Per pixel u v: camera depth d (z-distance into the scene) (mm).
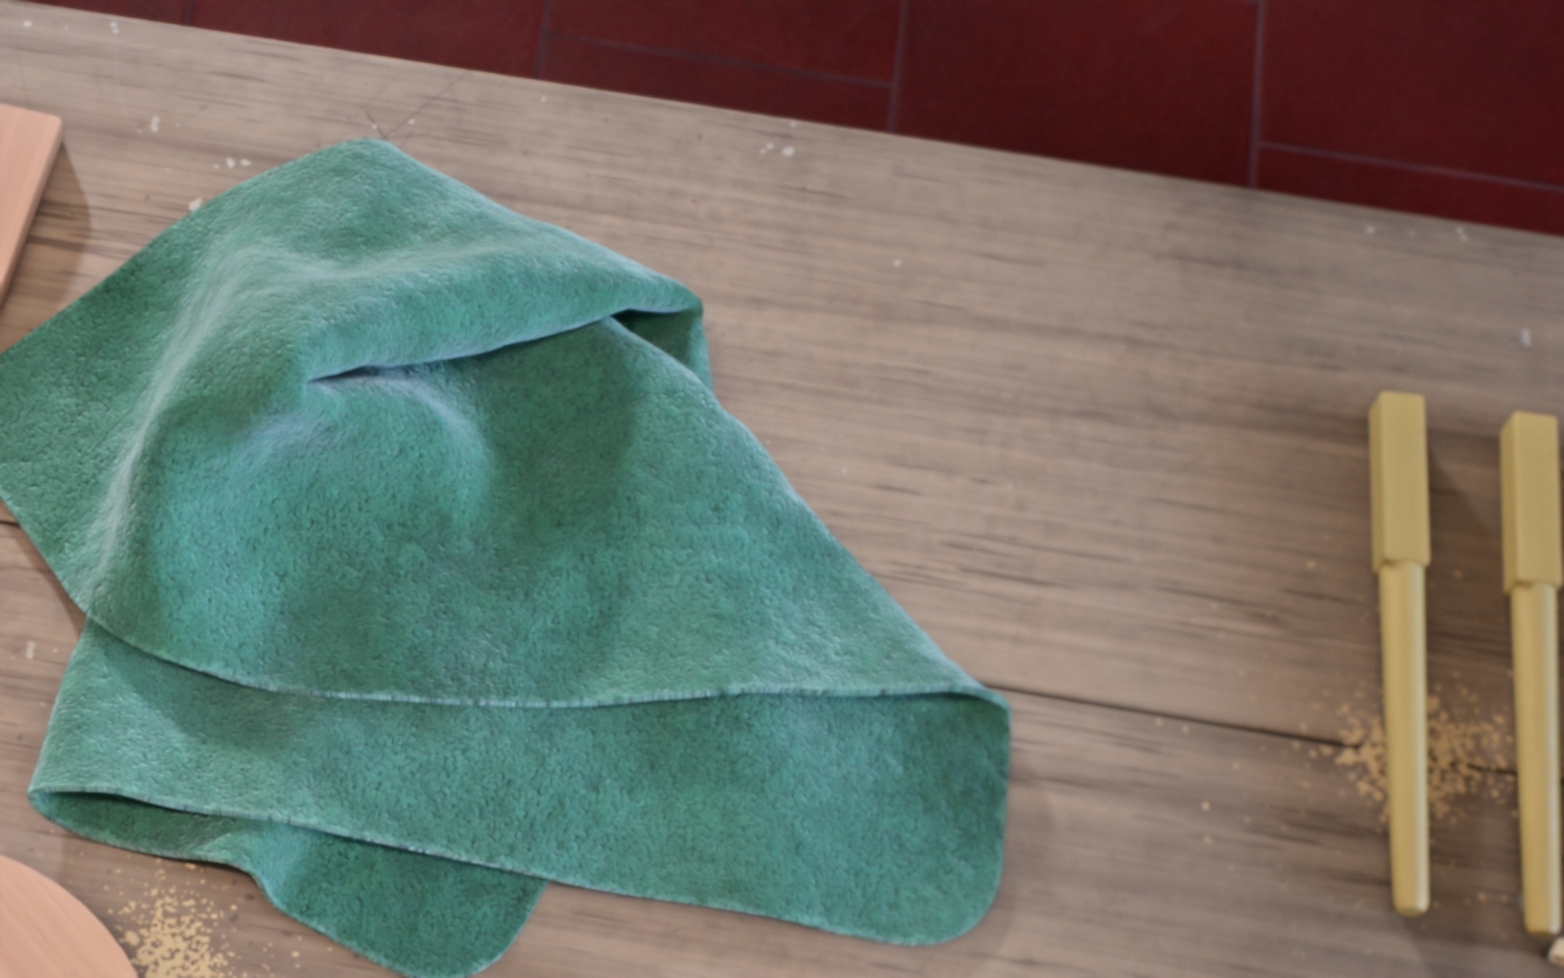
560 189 785
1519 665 720
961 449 752
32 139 782
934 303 770
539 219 781
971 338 766
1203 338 766
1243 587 736
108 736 706
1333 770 716
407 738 705
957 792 711
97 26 807
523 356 748
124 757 702
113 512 732
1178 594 735
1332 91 1771
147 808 707
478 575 726
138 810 707
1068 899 702
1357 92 1771
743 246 778
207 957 696
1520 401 758
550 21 1792
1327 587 736
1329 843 708
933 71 1777
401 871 702
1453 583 737
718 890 697
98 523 737
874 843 705
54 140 782
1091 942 697
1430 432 755
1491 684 725
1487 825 710
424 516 732
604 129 793
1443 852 707
